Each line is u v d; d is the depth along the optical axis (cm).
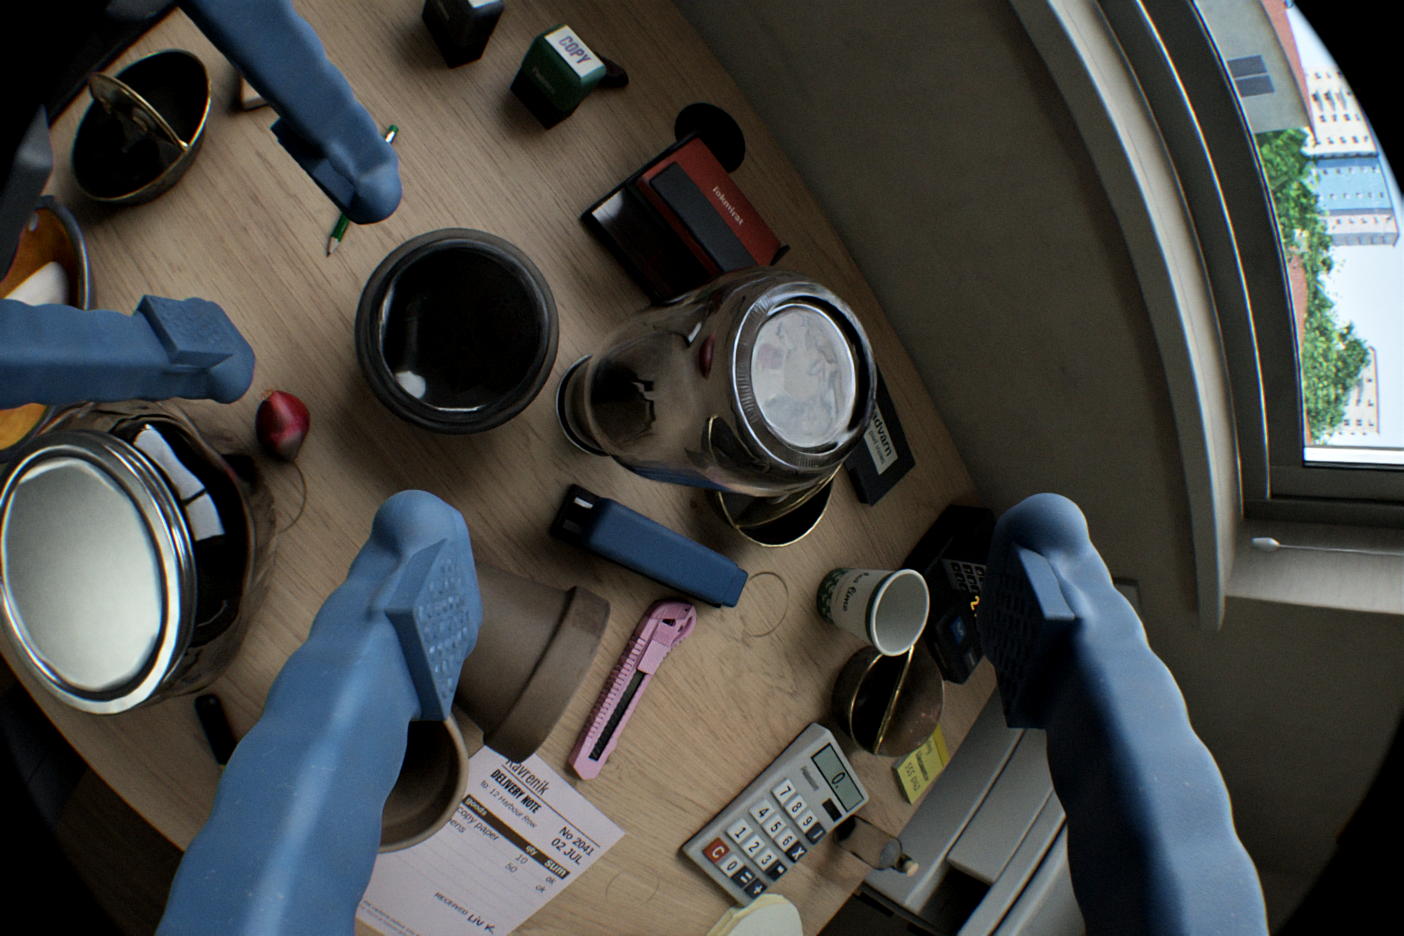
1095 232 35.9
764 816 47.5
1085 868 5.4
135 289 24.5
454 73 34.4
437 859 34.8
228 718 28.1
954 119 37.6
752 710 48.9
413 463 35.0
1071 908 54.6
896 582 50.3
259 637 29.7
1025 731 65.5
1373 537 33.3
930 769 61.8
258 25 6.8
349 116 11.5
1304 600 37.7
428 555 10.6
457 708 36.4
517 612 30.7
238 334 14.8
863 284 54.3
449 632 10.7
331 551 32.3
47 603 12.6
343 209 14.7
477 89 35.4
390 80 32.1
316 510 31.8
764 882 48.8
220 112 26.0
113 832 61.1
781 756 50.0
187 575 17.3
